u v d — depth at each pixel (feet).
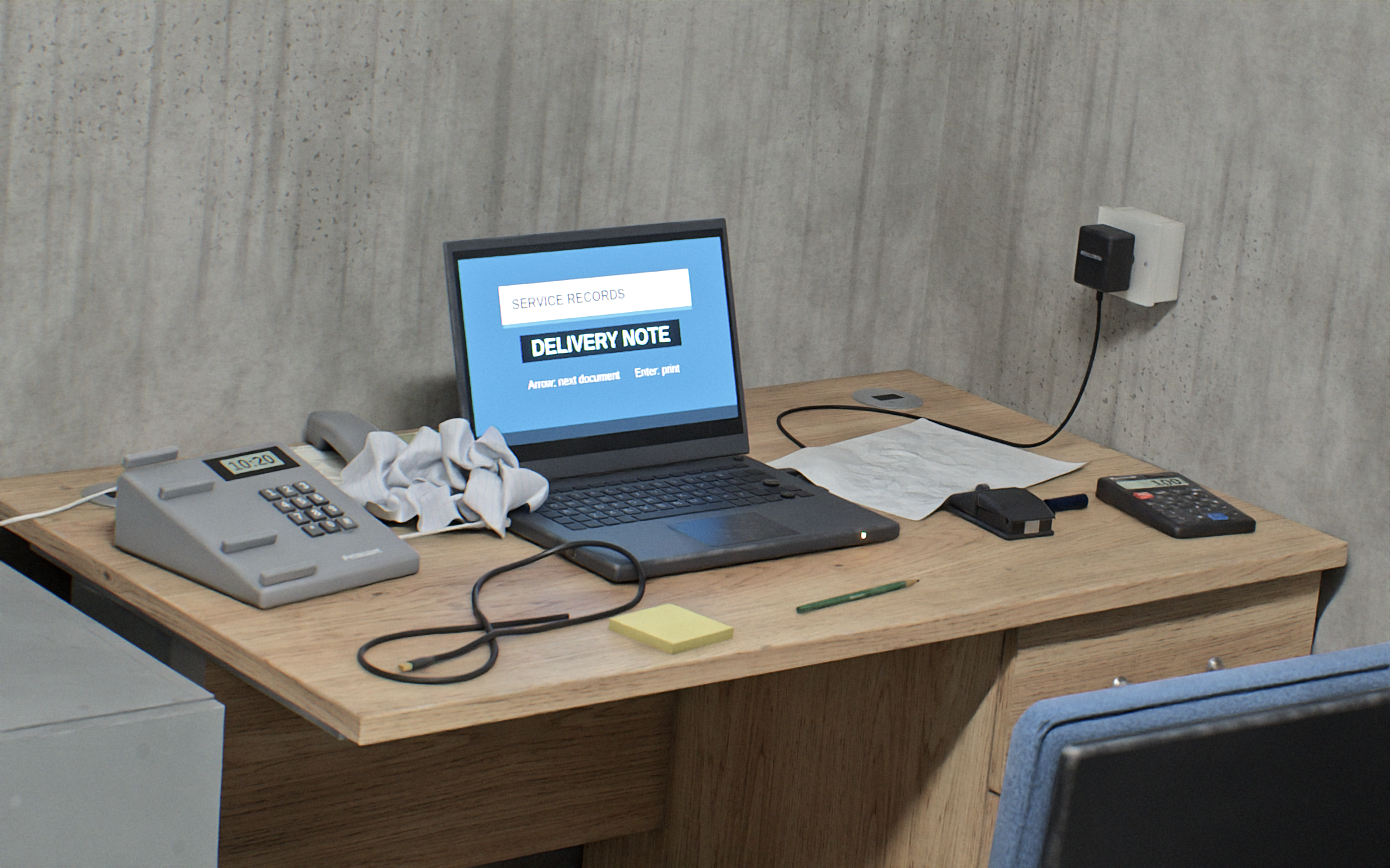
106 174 11.576
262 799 11.879
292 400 12.244
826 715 12.339
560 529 11.498
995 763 11.760
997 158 13.633
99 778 10.097
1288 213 12.613
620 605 11.074
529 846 12.658
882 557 11.782
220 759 10.349
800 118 13.372
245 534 10.891
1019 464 12.922
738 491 12.065
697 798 12.883
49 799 10.006
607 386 12.107
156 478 10.999
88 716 10.106
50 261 11.518
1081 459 13.074
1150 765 9.179
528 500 11.575
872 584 11.515
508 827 12.577
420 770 12.272
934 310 13.949
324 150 12.089
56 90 11.385
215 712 10.300
